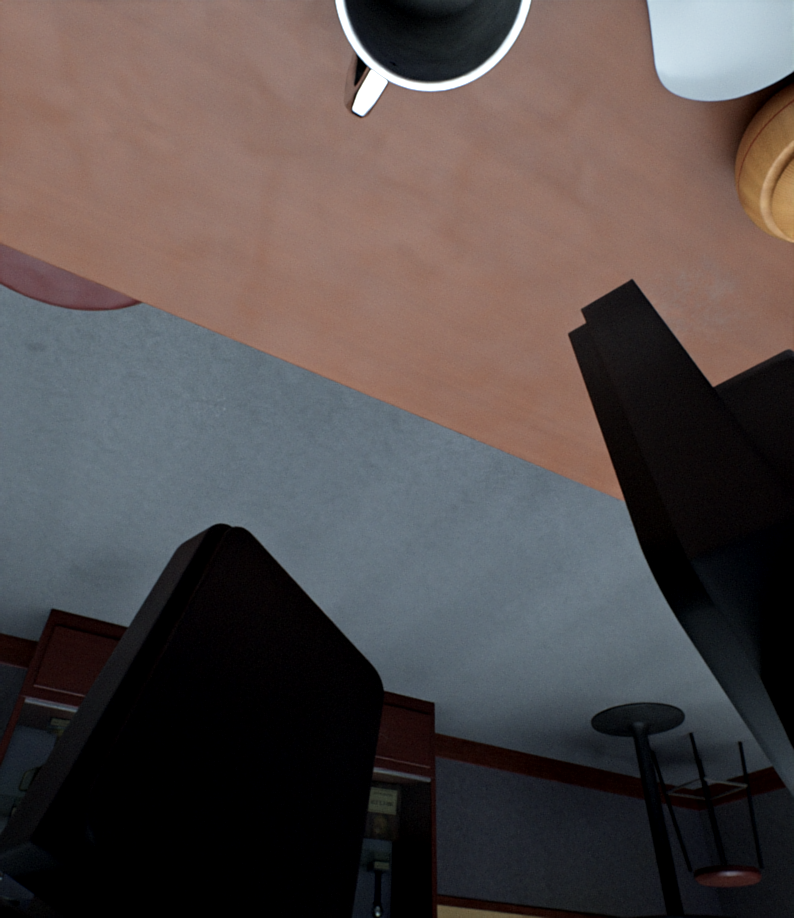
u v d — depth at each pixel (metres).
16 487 2.552
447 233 0.543
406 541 2.760
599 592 3.028
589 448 0.731
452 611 3.186
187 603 0.067
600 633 3.321
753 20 0.410
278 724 0.069
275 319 0.611
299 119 0.478
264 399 2.176
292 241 0.552
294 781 0.067
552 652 3.488
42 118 0.481
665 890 3.568
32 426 2.296
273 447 2.349
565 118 0.474
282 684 0.072
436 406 0.689
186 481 2.501
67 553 2.890
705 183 0.506
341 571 2.943
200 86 0.463
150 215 0.536
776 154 0.422
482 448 2.328
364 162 0.501
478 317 0.605
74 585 3.092
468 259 0.560
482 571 2.917
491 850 4.145
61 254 0.565
